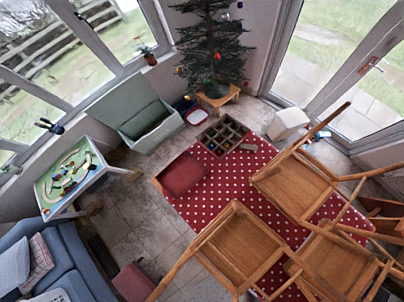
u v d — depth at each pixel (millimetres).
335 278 531
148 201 1562
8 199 1092
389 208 892
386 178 1120
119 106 1350
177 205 799
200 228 739
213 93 1587
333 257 571
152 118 1783
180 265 479
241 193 787
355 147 1378
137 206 1554
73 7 664
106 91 1281
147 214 1508
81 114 1212
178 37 1258
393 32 541
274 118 1323
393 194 1216
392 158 1012
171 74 1558
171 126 1627
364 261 534
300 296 553
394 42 565
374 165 1231
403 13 481
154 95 1554
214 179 836
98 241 1397
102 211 1577
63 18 668
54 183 1158
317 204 643
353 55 794
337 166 1446
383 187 1280
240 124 863
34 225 959
